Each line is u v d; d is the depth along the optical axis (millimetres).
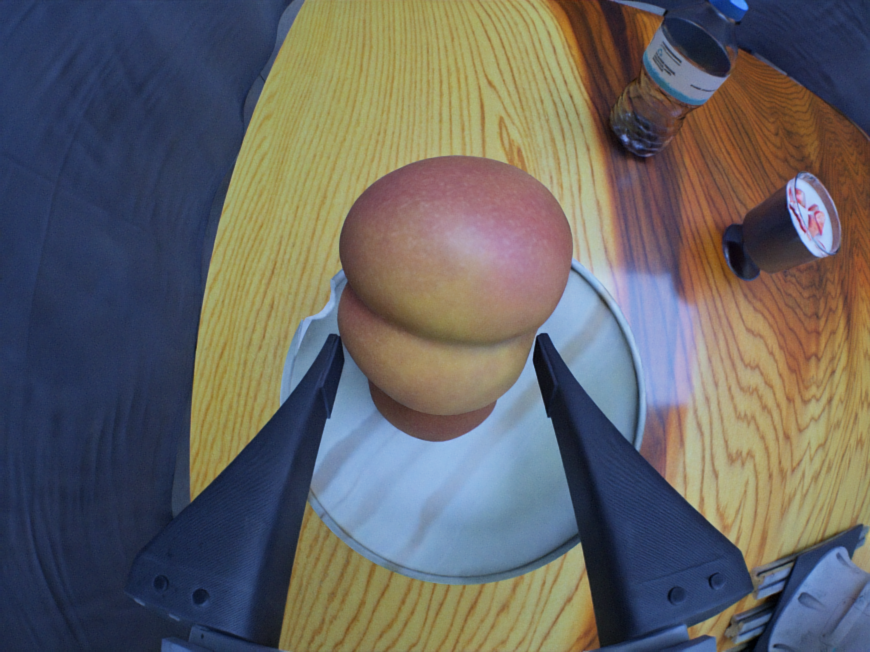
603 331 266
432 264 100
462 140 329
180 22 207
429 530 267
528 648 272
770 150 311
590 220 314
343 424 282
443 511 275
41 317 147
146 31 166
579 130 324
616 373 263
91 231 186
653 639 55
